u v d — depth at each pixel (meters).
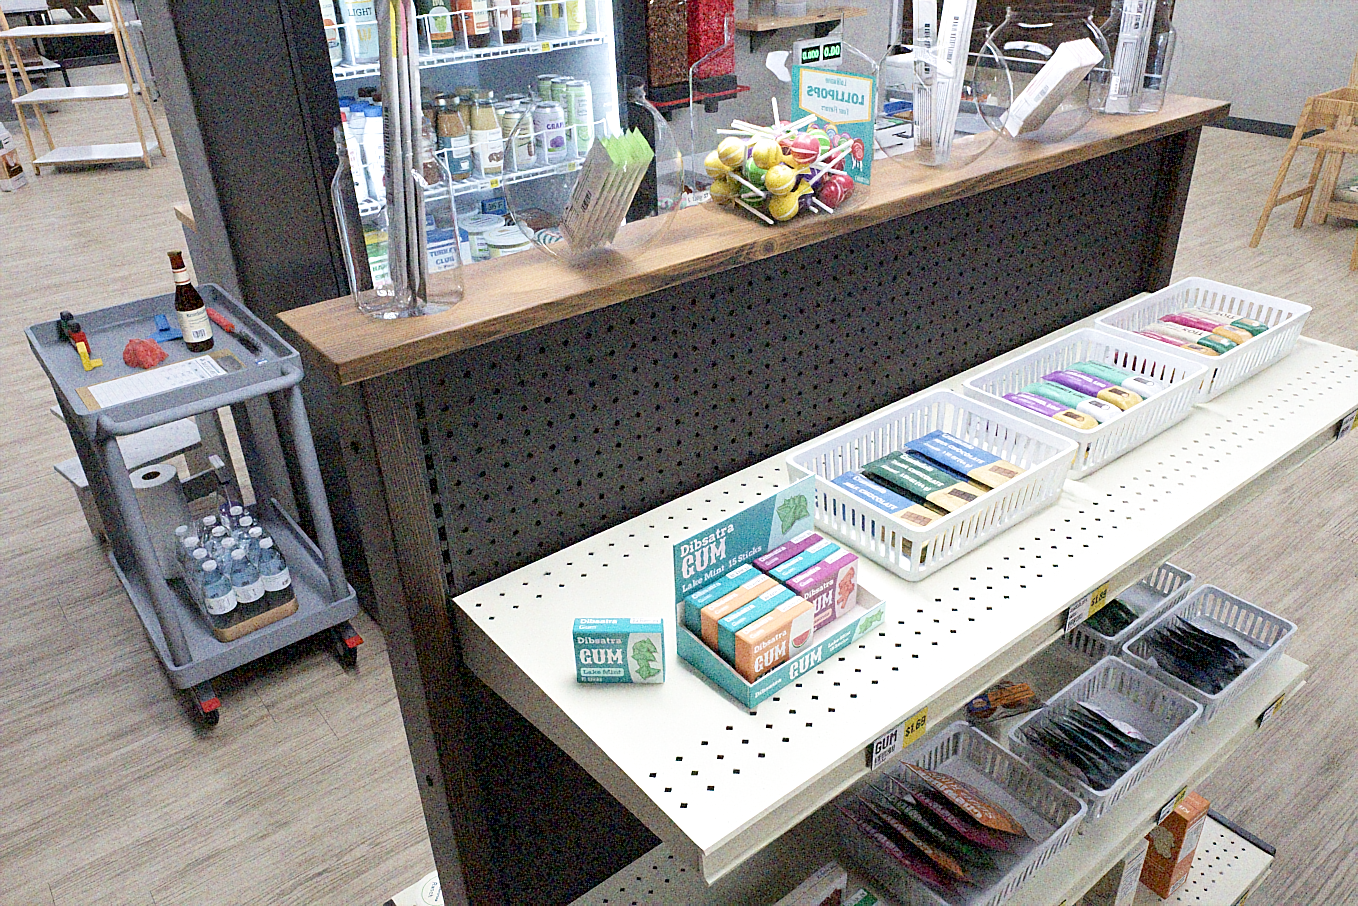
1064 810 1.372
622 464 1.061
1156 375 1.270
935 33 1.123
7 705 2.529
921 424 1.184
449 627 0.972
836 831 1.353
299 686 2.555
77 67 11.872
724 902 1.265
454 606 0.981
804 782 0.769
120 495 2.101
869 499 1.050
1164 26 8.490
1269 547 2.932
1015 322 1.424
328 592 2.619
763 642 0.827
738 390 1.128
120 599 2.894
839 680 0.864
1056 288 1.458
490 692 1.064
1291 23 6.851
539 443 0.983
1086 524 1.054
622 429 1.043
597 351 0.985
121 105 9.663
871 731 0.812
